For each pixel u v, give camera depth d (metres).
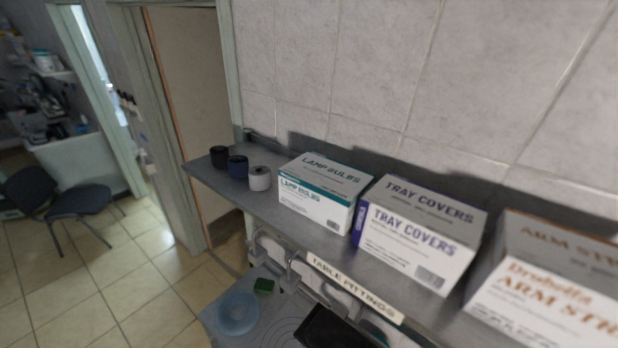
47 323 1.827
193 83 1.645
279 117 0.771
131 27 1.307
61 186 2.553
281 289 0.970
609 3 0.304
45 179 2.277
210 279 2.178
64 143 2.438
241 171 0.676
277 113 0.769
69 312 1.899
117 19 1.260
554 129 0.383
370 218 0.443
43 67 2.166
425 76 0.465
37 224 2.660
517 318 0.343
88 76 2.260
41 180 2.239
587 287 0.279
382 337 0.881
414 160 0.549
